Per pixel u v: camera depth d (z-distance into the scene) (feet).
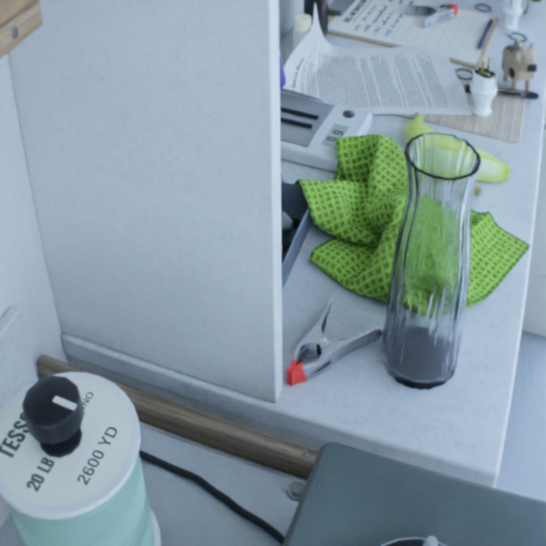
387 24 4.293
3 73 1.996
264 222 1.967
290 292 2.690
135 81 1.883
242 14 1.670
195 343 2.318
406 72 3.860
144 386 2.536
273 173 1.880
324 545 1.611
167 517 2.013
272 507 2.033
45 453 1.589
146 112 1.922
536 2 4.705
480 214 2.954
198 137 1.903
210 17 1.705
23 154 2.171
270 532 1.948
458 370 2.406
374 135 3.103
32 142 2.137
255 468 2.128
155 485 2.088
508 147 3.361
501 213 3.000
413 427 2.249
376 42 4.124
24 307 2.325
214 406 2.425
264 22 1.661
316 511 1.676
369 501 1.690
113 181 2.094
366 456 1.781
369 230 2.863
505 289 2.675
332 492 1.711
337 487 1.721
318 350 2.452
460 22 4.342
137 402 2.239
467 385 2.358
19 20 1.390
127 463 1.575
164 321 2.320
